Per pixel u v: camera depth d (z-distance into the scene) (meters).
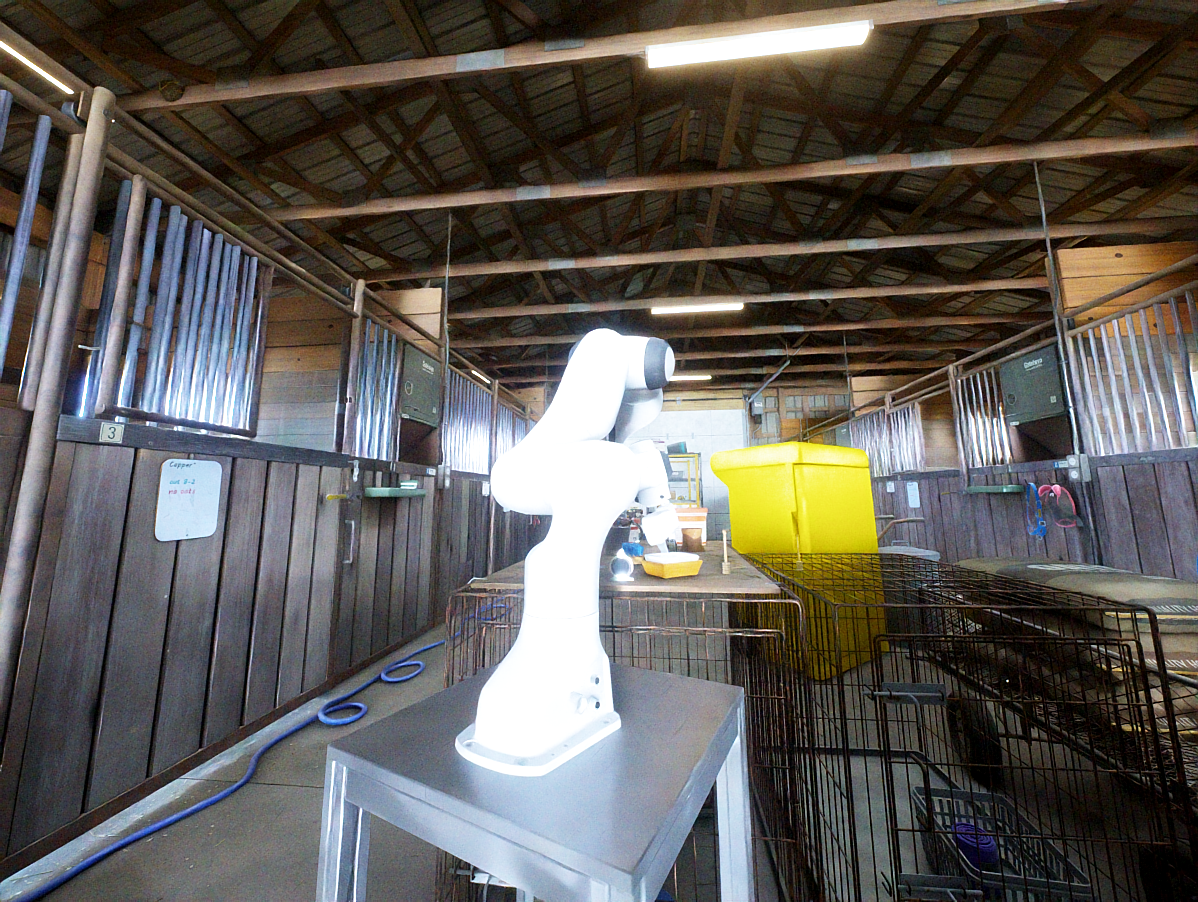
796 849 0.847
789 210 4.963
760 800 1.492
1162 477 2.697
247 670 1.868
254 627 1.898
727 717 0.640
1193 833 0.853
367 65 2.861
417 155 5.021
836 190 6.205
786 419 10.713
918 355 10.140
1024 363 3.669
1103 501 3.056
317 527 2.267
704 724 0.613
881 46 4.397
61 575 1.288
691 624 3.567
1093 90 3.575
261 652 1.928
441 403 3.751
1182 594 1.175
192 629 1.645
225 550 1.783
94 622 1.360
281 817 1.432
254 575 1.904
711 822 1.372
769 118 5.541
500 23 4.040
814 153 5.827
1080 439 3.217
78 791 1.314
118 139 3.957
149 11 3.139
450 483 3.888
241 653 1.835
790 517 2.648
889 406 5.726
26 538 1.216
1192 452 2.538
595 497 0.615
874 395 6.921
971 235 4.701
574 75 4.737
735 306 6.100
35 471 1.239
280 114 4.192
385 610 2.917
